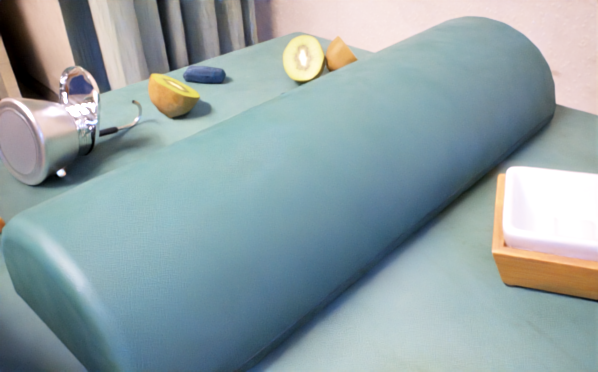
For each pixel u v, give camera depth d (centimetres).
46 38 201.8
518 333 33.8
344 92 42.4
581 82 63.4
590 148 52.3
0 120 50.4
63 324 30.8
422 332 34.2
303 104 40.6
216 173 33.4
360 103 41.3
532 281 36.0
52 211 30.5
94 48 89.1
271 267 31.8
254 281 31.0
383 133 40.0
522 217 38.4
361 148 38.4
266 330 31.7
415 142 41.2
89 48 88.3
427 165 41.4
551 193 40.1
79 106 53.5
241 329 30.4
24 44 226.1
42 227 29.1
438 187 42.4
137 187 32.0
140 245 28.8
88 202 30.9
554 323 34.3
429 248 41.0
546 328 34.0
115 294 27.0
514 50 52.7
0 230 45.2
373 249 37.8
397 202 39.0
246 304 30.6
